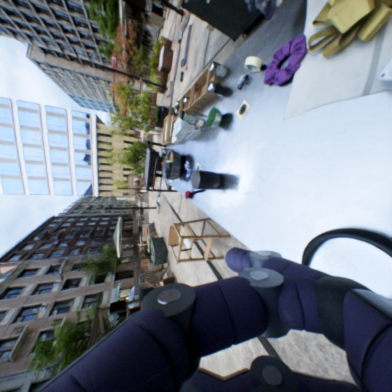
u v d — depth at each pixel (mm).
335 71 246
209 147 692
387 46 183
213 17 1325
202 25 2669
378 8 169
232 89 533
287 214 335
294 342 1034
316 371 878
